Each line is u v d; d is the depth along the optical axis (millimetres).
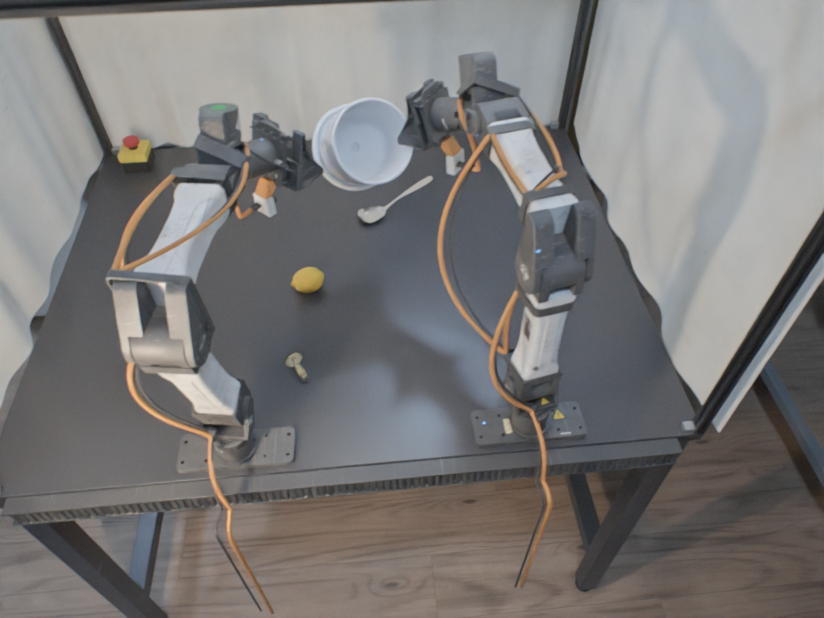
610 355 1254
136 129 1696
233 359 1253
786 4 872
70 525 1258
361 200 1577
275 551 1887
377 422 1156
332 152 1115
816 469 1842
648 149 1301
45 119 1443
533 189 841
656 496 1995
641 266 1372
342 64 1609
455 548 1890
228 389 978
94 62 1546
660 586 1815
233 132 947
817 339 2407
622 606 1780
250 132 1741
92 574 1372
